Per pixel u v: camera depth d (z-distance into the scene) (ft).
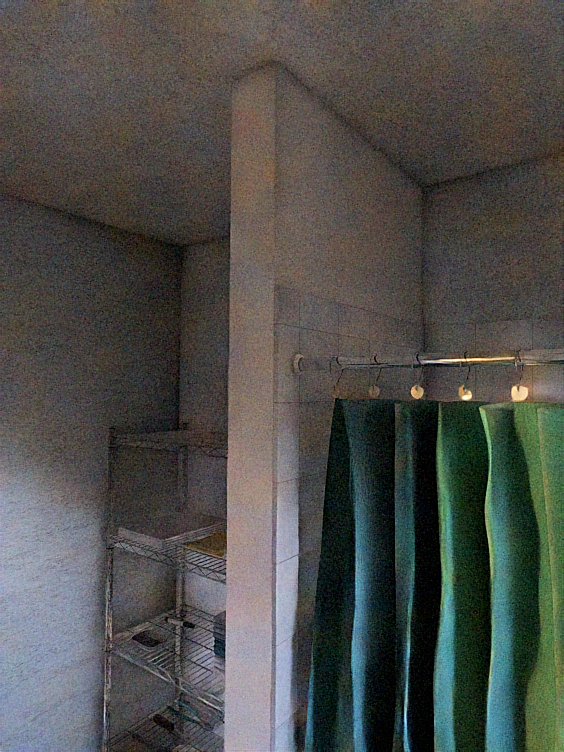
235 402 3.317
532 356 2.377
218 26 2.915
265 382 3.167
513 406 2.431
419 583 2.784
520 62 3.215
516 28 2.914
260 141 3.261
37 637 5.651
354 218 4.006
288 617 3.150
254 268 3.255
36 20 2.877
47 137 4.221
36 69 3.320
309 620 3.336
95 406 6.279
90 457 6.213
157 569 7.009
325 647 3.081
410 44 3.055
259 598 3.137
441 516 2.456
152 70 3.322
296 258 3.351
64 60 3.227
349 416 2.808
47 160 4.648
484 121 3.922
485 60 3.198
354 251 3.997
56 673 5.820
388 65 3.254
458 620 2.528
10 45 3.089
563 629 2.159
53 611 5.804
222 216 6.123
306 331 3.363
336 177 3.790
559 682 2.191
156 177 5.005
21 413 5.549
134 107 3.761
